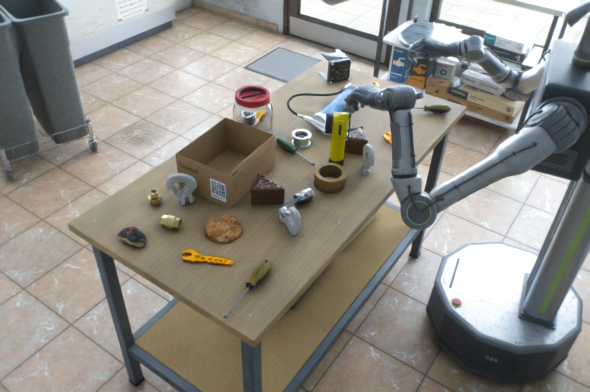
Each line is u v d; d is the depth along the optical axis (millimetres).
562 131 1452
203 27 4878
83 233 1576
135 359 1984
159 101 3834
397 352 2283
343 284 2247
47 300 2434
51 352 2227
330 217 1666
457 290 2220
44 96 2966
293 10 4634
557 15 2985
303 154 1922
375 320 2408
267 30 4874
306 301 2171
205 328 2054
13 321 2340
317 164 1878
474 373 2216
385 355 2269
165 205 1684
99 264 1713
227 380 1887
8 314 2367
